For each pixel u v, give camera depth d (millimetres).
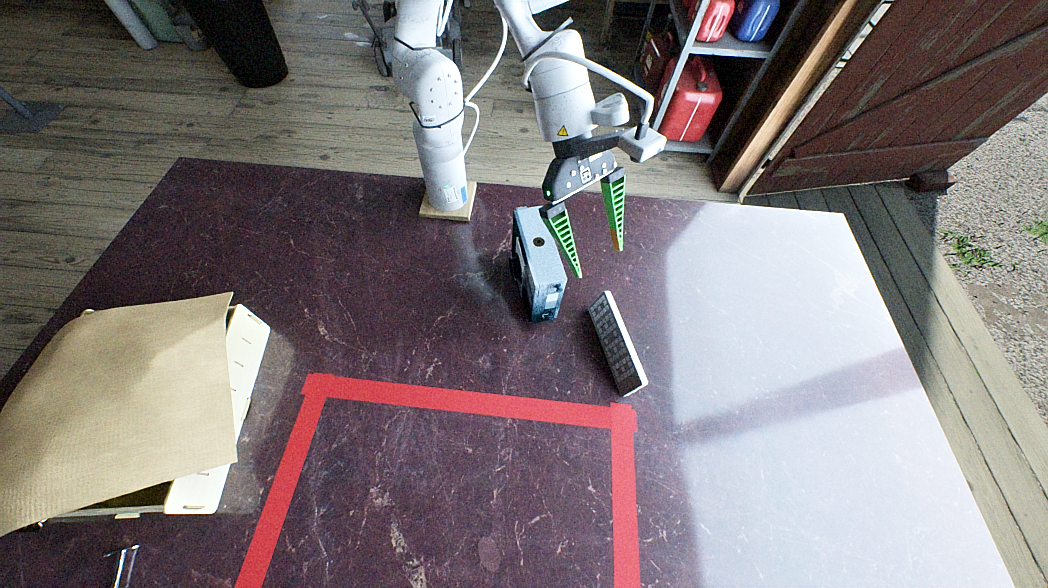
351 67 2613
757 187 1996
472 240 856
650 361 718
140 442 509
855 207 2035
